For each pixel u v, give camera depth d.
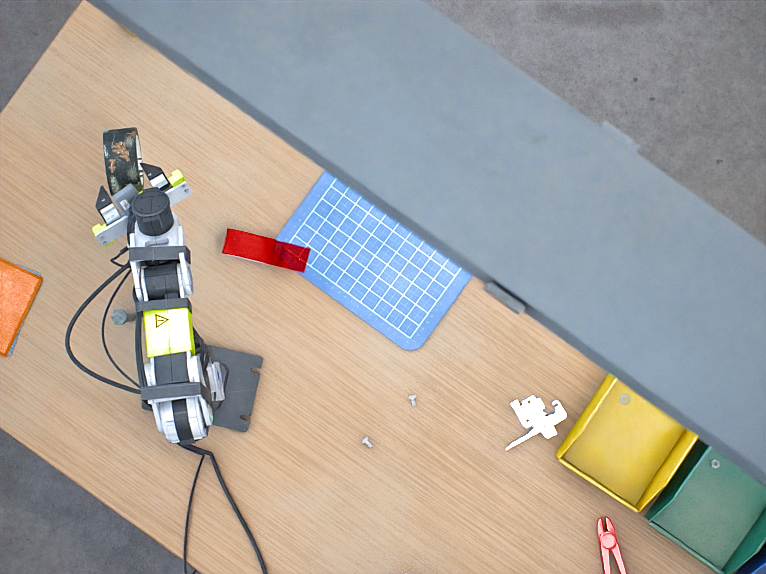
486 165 0.918
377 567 3.058
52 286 3.066
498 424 3.063
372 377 3.064
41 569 3.906
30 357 3.064
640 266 0.917
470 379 3.064
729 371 0.916
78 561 3.906
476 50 0.919
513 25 3.927
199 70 0.933
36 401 3.063
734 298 0.916
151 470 3.061
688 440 2.970
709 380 0.916
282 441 3.062
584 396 3.064
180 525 3.059
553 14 3.927
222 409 3.054
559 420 3.054
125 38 3.074
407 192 0.917
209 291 3.066
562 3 3.928
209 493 3.060
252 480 3.061
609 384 2.970
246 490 3.061
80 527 3.907
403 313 3.063
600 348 0.916
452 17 3.927
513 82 0.918
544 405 3.063
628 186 0.917
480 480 3.061
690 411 0.915
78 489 3.909
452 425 3.063
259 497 3.060
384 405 3.063
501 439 3.062
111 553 3.906
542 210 0.917
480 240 0.917
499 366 3.064
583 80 3.925
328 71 0.918
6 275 3.064
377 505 3.060
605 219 0.917
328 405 3.063
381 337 3.065
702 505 3.056
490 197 0.917
